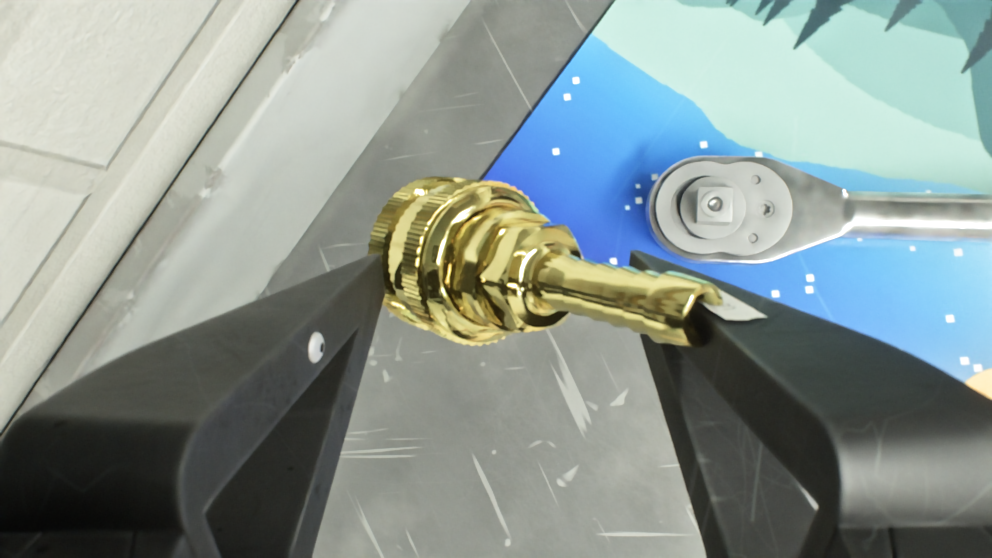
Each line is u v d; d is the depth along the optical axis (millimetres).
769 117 273
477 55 301
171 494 71
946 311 258
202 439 75
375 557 303
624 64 285
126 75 198
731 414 117
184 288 262
